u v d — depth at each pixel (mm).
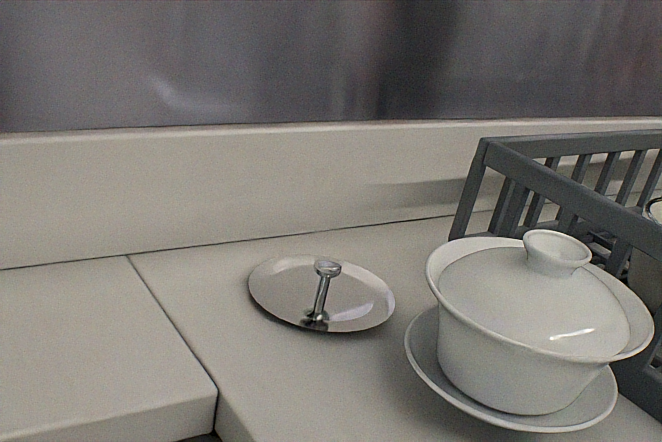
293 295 386
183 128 386
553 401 295
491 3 457
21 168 343
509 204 402
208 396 309
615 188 633
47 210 361
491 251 320
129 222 391
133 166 375
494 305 286
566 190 369
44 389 290
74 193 365
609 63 552
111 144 362
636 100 597
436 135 479
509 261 306
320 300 386
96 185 369
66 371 303
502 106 512
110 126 366
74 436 280
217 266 409
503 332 279
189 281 389
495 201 549
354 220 480
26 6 314
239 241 441
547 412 301
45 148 344
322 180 448
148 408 294
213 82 384
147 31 350
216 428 322
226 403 308
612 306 295
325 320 369
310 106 425
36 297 349
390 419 311
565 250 307
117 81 355
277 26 387
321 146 433
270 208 437
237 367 327
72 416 279
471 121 497
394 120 466
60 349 316
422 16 434
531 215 479
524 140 428
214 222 421
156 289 376
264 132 407
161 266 398
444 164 498
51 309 343
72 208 368
